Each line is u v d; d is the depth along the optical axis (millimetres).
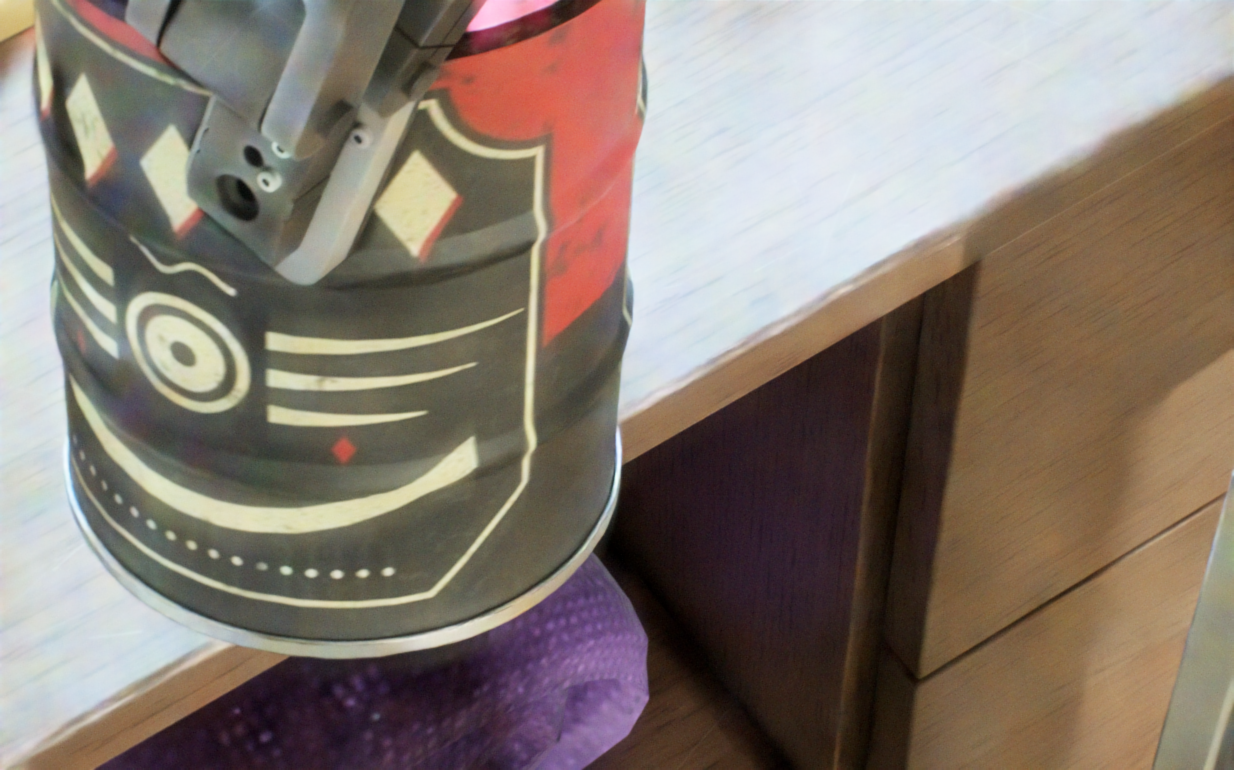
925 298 860
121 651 714
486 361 460
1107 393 926
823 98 793
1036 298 855
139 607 719
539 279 457
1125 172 803
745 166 782
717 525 1050
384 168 413
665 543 1103
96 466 490
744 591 1059
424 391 459
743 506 1021
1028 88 794
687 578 1101
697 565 1086
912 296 785
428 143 431
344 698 1057
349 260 440
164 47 376
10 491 735
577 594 1095
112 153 443
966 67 798
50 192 472
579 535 502
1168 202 860
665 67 797
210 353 455
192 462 469
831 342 778
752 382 769
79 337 477
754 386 771
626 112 459
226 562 481
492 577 489
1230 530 741
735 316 760
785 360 771
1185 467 999
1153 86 795
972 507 928
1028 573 988
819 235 771
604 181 457
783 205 776
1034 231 827
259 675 1062
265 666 732
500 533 484
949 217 774
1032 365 883
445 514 476
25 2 794
